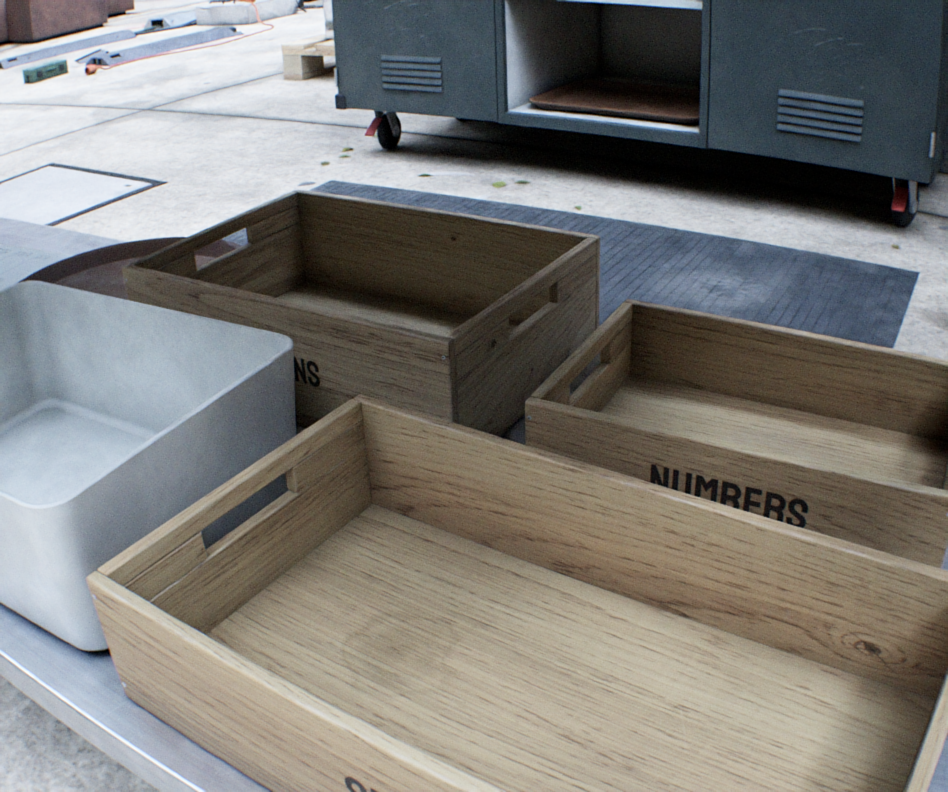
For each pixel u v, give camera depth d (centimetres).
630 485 56.5
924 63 172.6
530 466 60.2
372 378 74.6
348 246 103.1
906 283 171.9
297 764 44.8
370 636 57.8
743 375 80.9
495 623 58.5
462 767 48.7
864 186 227.1
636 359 85.2
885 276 174.5
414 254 98.9
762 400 81.0
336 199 101.2
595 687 53.4
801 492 61.1
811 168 240.7
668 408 80.7
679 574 57.1
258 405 65.3
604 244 191.5
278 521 61.7
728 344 80.3
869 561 49.5
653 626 57.7
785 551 52.3
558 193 223.7
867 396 76.1
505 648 56.6
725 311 162.1
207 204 228.6
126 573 51.5
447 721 51.6
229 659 44.5
